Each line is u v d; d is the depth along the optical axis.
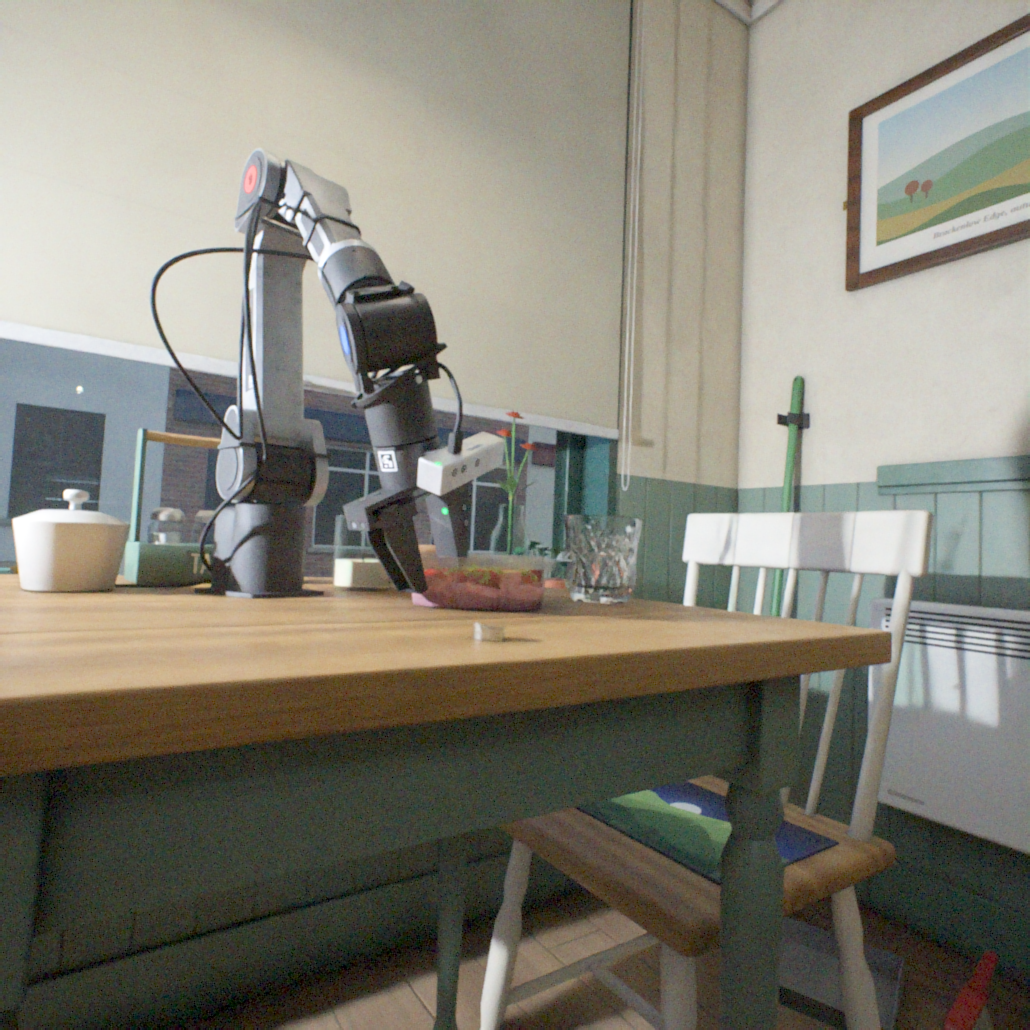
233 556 0.658
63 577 0.599
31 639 0.355
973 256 1.470
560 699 0.374
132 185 1.085
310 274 1.244
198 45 1.147
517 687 0.358
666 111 1.817
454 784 0.410
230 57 1.175
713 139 1.926
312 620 0.487
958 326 1.486
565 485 1.731
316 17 1.264
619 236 1.689
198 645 0.359
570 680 0.378
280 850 0.351
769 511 1.862
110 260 1.065
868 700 1.507
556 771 0.454
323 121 1.266
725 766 0.551
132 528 0.767
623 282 1.714
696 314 1.869
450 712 0.335
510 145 1.506
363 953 1.285
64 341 1.022
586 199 1.630
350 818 0.373
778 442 1.852
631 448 1.720
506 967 0.918
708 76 1.918
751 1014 0.560
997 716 1.293
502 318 1.483
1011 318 1.402
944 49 1.553
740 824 0.576
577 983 1.245
